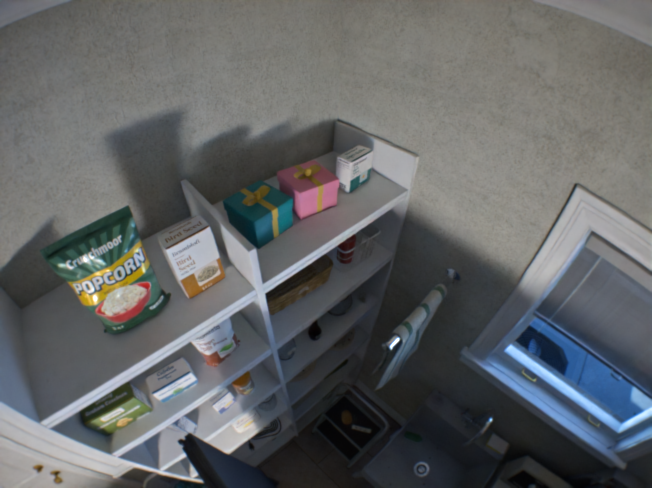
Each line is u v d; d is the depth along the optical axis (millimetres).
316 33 873
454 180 906
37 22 355
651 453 538
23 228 533
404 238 1193
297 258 786
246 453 1470
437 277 1148
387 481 1339
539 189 704
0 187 451
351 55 960
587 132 542
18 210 507
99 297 495
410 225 1138
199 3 589
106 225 480
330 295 1085
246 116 873
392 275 1354
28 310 588
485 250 926
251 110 874
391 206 1001
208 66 704
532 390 994
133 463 687
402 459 1435
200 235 608
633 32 341
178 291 689
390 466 1407
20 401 365
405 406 1869
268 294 1072
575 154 589
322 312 1052
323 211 934
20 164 472
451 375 1344
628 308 582
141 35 541
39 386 448
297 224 886
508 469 1025
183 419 872
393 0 744
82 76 495
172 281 711
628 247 544
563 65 515
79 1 397
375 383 2042
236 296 689
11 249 522
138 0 488
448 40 699
